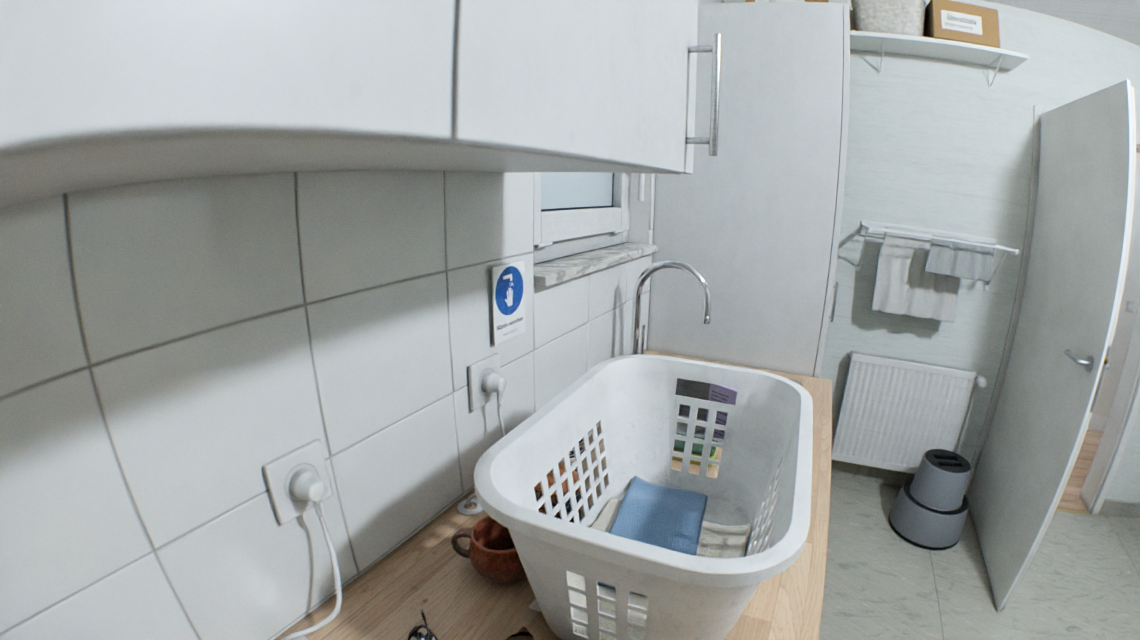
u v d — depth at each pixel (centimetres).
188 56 11.9
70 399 28.6
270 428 49.5
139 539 34.7
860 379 225.3
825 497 85.5
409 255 66.5
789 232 139.7
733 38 131.1
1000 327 195.2
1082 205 126.6
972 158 183.8
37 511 24.6
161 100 11.5
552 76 32.4
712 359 160.4
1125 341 249.2
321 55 16.7
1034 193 172.0
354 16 17.5
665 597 43.2
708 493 87.1
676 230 155.0
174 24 11.0
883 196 208.1
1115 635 103.3
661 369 88.7
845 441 235.5
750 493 81.0
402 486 71.1
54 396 27.1
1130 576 128.8
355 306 59.2
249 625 46.6
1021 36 154.5
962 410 204.4
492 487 48.9
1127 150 91.0
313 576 56.2
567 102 34.8
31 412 24.9
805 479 50.6
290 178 47.5
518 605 61.4
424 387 73.2
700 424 86.7
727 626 47.1
